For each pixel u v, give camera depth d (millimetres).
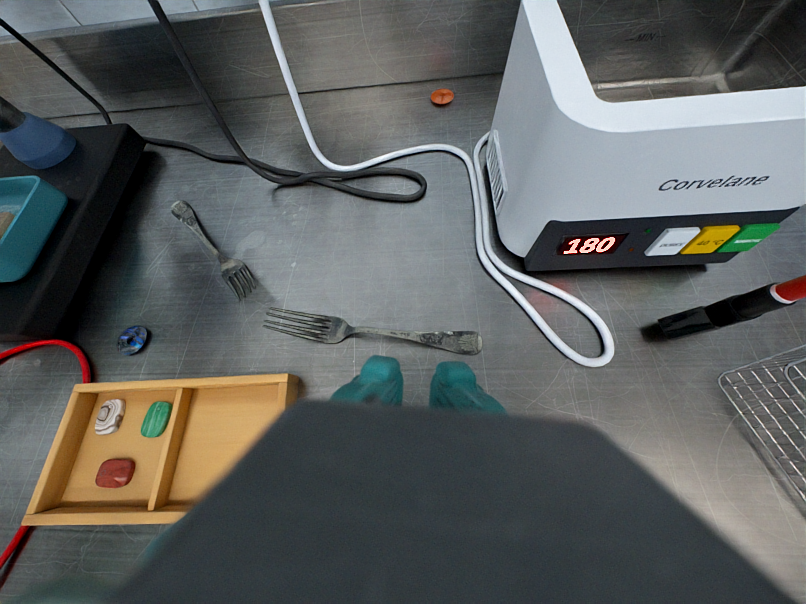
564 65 161
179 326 273
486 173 311
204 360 258
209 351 261
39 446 242
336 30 329
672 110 141
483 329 246
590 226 208
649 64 232
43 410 254
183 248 309
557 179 176
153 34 333
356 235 295
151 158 371
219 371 253
